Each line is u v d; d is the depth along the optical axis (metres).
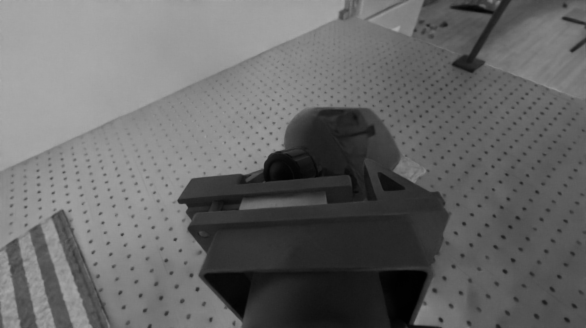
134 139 0.547
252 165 0.473
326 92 0.600
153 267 0.364
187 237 0.390
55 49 0.451
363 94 0.584
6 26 0.397
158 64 0.582
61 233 0.408
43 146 0.538
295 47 0.757
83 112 0.545
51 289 0.352
